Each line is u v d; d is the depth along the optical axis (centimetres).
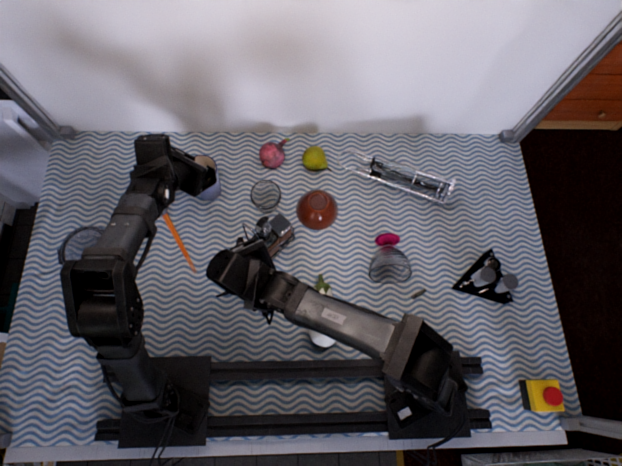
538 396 90.3
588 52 88.1
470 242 108.1
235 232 106.0
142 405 72.1
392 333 53.6
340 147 116.4
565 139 214.1
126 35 82.3
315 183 112.0
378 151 116.6
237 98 102.1
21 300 97.4
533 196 201.3
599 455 145.3
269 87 98.4
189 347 95.5
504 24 81.7
